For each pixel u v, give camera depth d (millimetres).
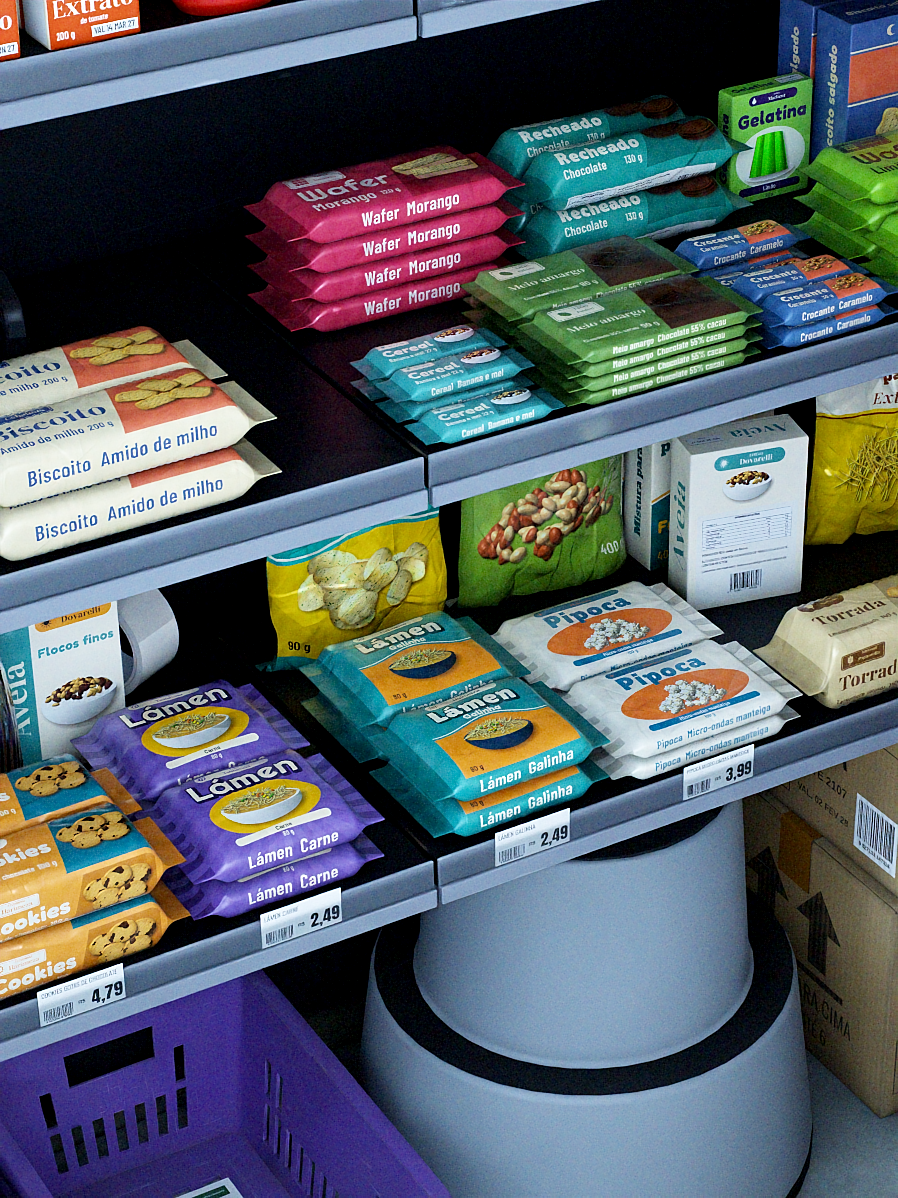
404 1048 2582
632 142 2311
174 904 2159
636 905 2473
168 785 2231
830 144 2414
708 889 2510
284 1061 2658
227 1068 2744
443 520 2652
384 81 2418
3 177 2285
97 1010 2123
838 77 2380
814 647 2382
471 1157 2561
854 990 2750
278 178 2409
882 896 2671
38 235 2322
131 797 2192
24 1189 2465
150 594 2411
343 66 2392
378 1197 2676
